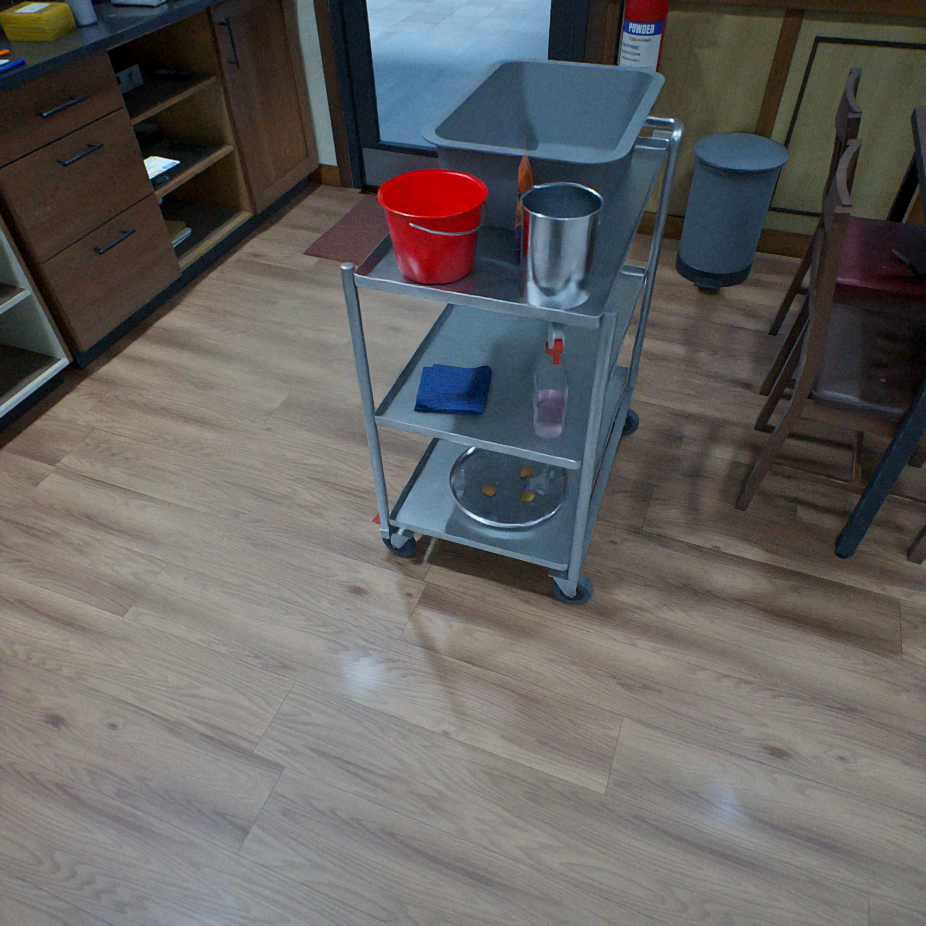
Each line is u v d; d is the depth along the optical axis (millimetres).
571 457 1432
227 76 2754
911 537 1929
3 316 2347
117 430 2296
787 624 1746
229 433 2276
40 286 2275
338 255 3061
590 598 1768
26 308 2272
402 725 1583
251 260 3052
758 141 2603
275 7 2930
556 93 1650
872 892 1340
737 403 2333
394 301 2805
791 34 2492
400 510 1780
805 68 2545
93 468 2175
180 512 2041
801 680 1642
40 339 2359
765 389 2340
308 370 2501
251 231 3227
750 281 2859
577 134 1685
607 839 1411
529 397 1567
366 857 1396
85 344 2424
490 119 1604
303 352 2577
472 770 1510
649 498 2046
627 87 1594
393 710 1608
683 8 2557
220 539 1968
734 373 2444
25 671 1695
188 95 2633
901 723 1567
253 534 1979
